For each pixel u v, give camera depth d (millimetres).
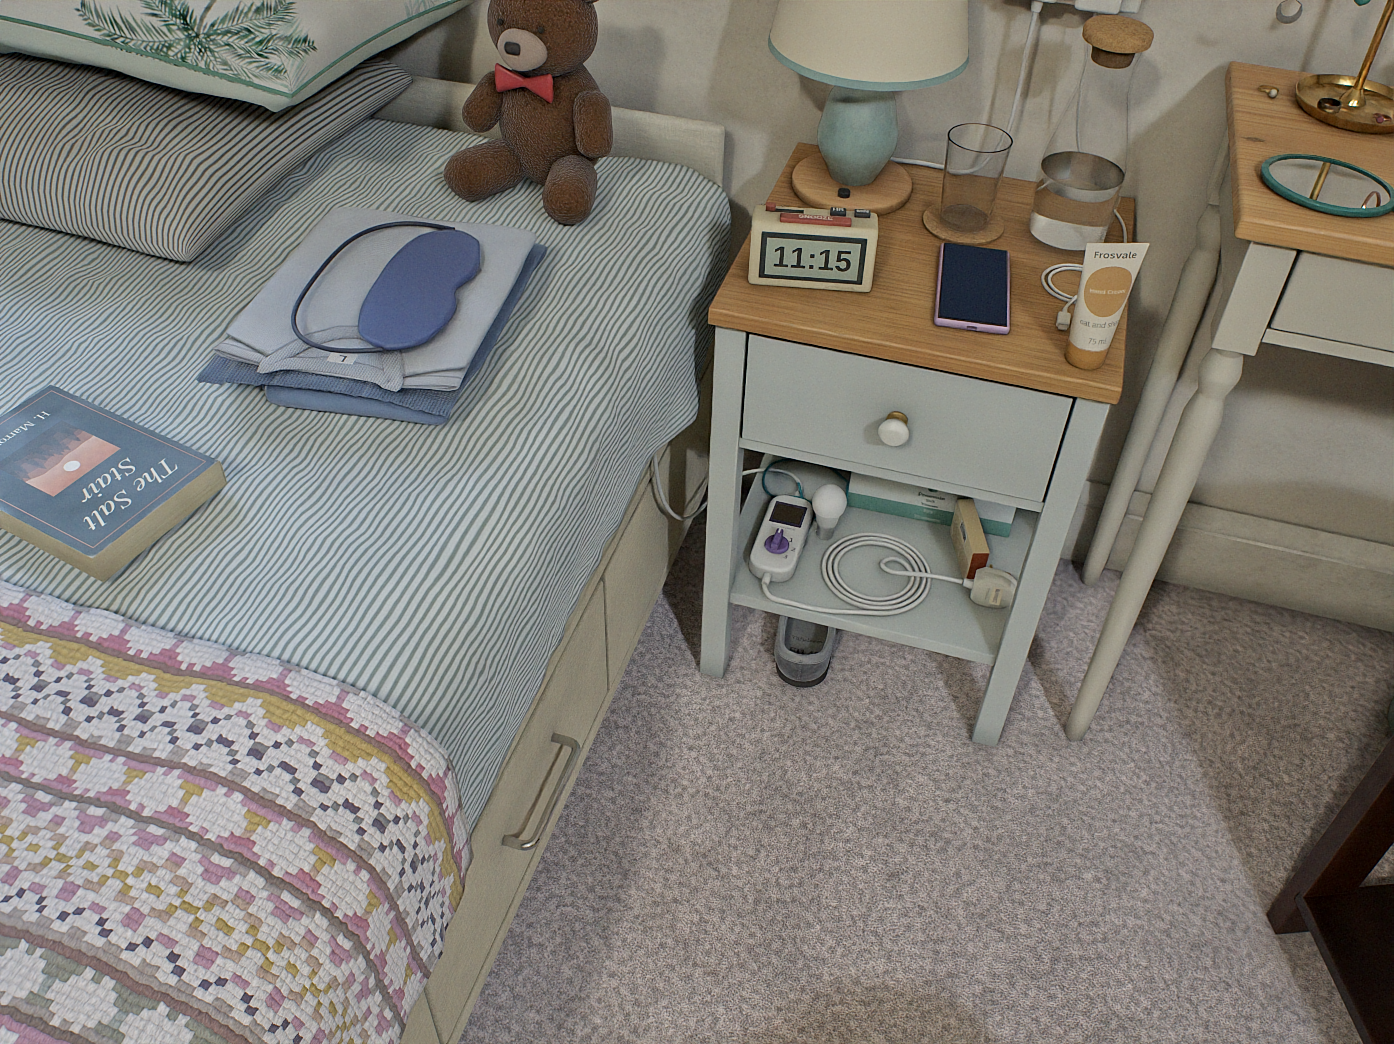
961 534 1515
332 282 1110
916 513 1580
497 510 966
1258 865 1404
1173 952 1323
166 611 881
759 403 1264
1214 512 1649
